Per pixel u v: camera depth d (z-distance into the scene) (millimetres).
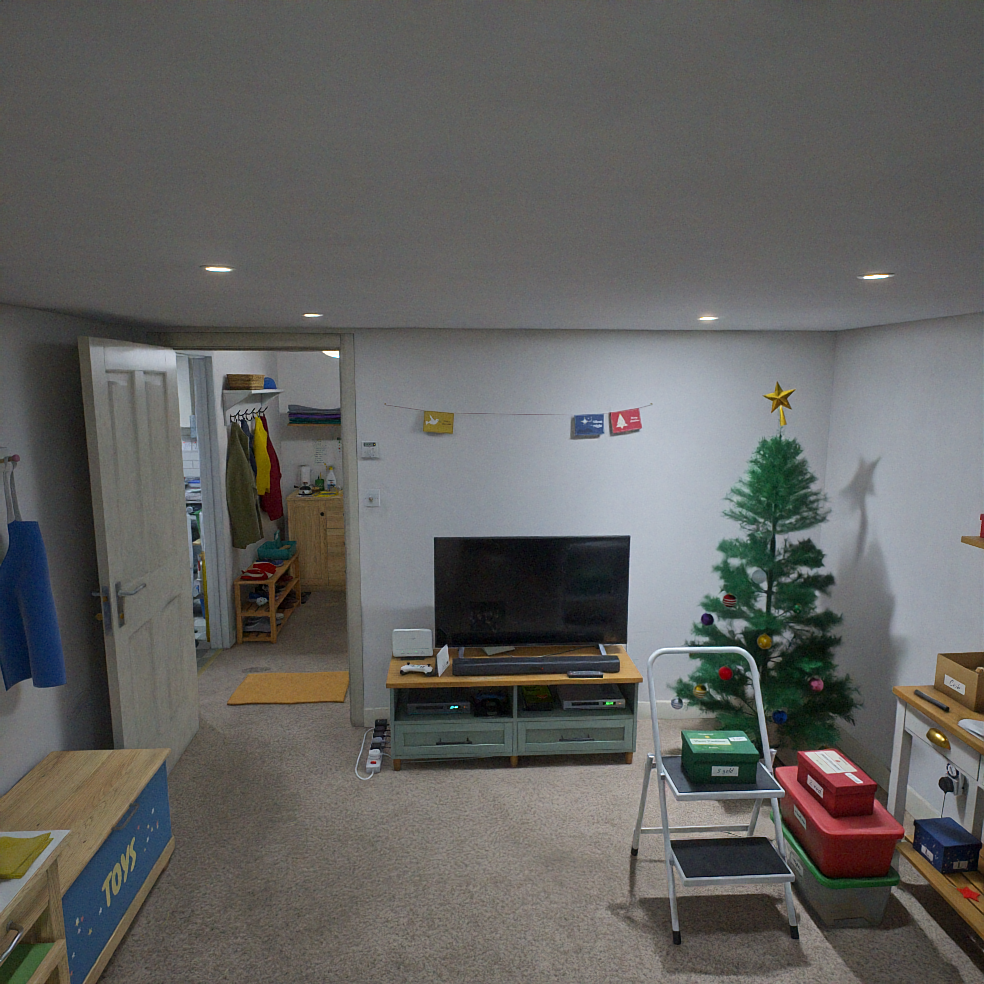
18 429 2397
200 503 5623
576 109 660
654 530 3556
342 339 3302
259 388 4803
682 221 1117
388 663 3587
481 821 2840
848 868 2238
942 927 2292
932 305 2313
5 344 2330
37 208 1042
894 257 1432
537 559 3319
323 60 561
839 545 3437
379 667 3587
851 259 1457
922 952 2191
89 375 2470
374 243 1299
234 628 4779
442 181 898
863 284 1825
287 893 2438
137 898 2292
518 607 3352
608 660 3213
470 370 3374
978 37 521
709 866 2247
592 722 3207
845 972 2116
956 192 944
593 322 2992
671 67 572
